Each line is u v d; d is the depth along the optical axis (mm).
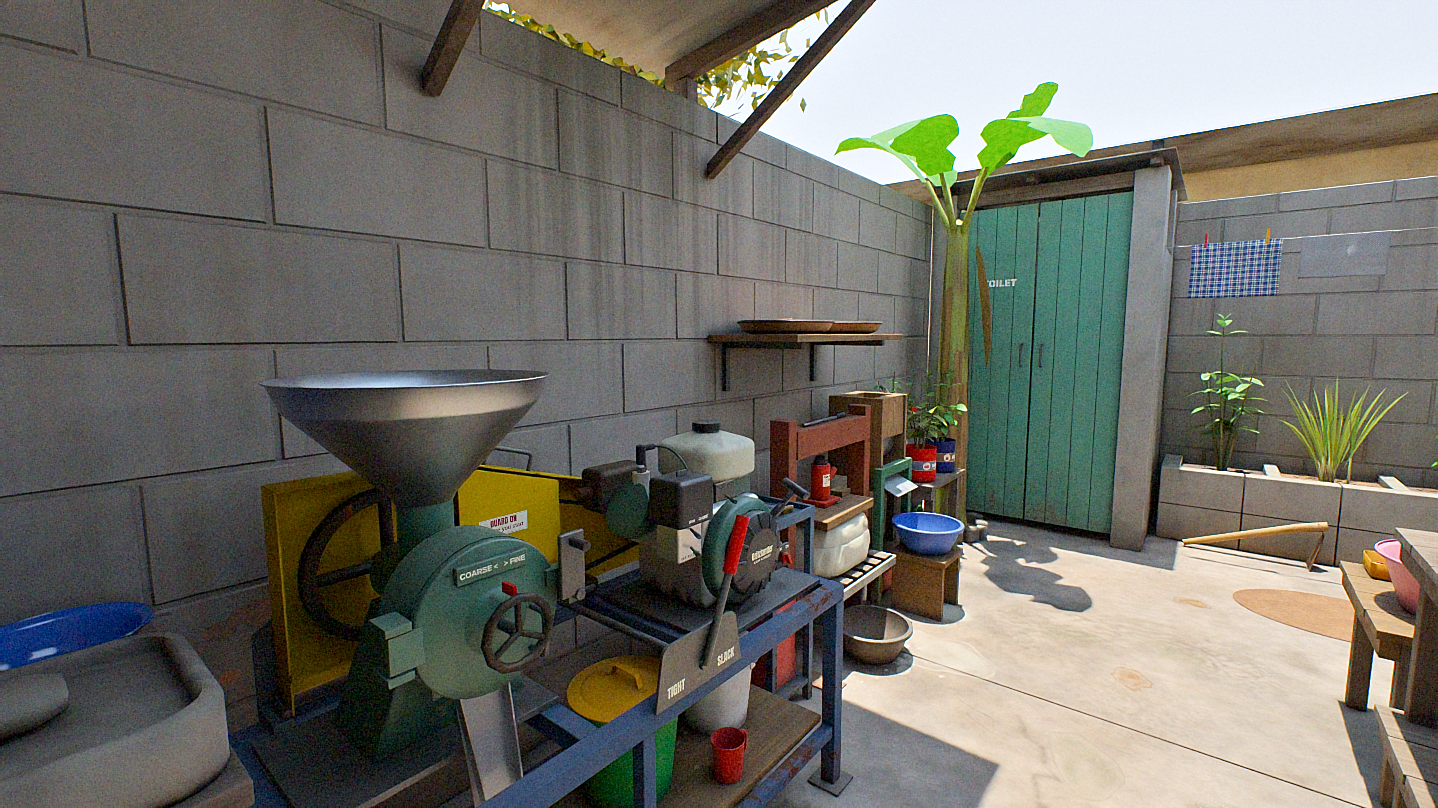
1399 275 3231
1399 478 3295
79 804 564
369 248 1333
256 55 1159
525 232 1630
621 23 1977
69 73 975
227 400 1160
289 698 1000
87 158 997
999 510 3822
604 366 1869
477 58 1500
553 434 1743
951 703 1975
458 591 849
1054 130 2643
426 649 823
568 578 961
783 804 1554
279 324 1214
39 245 962
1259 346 3607
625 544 1643
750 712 1625
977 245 3431
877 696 2015
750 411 2480
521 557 919
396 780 871
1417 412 3232
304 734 972
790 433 2070
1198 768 1677
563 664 1823
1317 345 3450
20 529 966
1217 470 3443
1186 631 2446
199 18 1093
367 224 1328
